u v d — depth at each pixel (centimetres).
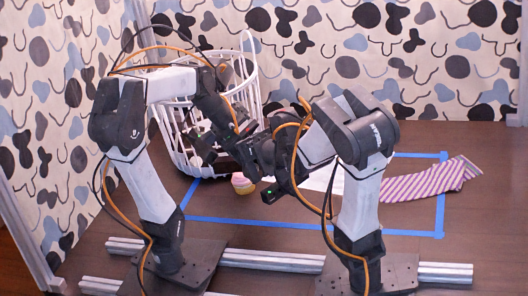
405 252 129.3
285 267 130.1
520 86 154.1
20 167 129.9
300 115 183.0
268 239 140.5
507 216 132.6
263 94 182.5
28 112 132.2
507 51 152.9
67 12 144.5
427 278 120.3
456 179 143.9
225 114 136.1
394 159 158.4
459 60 158.4
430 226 134.7
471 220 133.8
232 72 138.1
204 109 133.9
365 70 168.4
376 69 167.2
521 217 131.4
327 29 164.6
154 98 115.6
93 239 150.6
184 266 130.4
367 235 109.0
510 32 149.7
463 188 143.6
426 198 143.0
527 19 144.2
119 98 112.7
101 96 109.9
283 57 173.4
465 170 148.7
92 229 154.1
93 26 155.6
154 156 179.1
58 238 143.3
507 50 152.7
